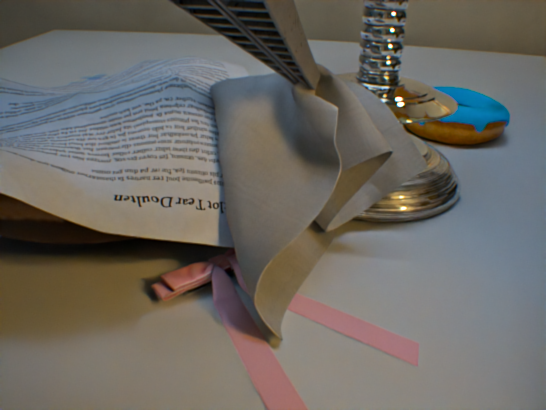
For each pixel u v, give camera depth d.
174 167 0.310
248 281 0.272
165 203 0.297
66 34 0.996
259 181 0.306
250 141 0.318
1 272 0.317
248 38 0.275
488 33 0.990
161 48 0.887
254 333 0.275
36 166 0.273
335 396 0.239
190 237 0.296
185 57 0.407
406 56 0.874
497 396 0.239
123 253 0.339
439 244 0.356
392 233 0.368
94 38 0.961
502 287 0.314
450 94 0.558
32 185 0.260
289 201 0.298
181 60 0.399
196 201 0.306
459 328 0.281
